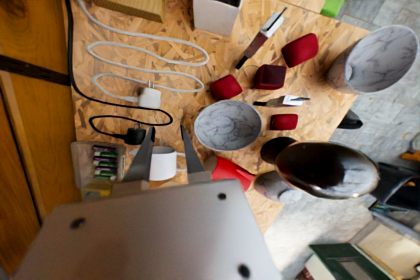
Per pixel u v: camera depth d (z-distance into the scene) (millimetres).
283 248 2218
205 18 186
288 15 215
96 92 235
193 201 81
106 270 56
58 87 219
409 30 184
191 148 142
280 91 263
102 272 55
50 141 228
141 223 70
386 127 1422
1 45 151
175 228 70
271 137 303
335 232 2162
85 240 62
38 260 56
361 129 1404
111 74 221
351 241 2314
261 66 219
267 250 67
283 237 2087
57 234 63
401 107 1340
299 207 1827
